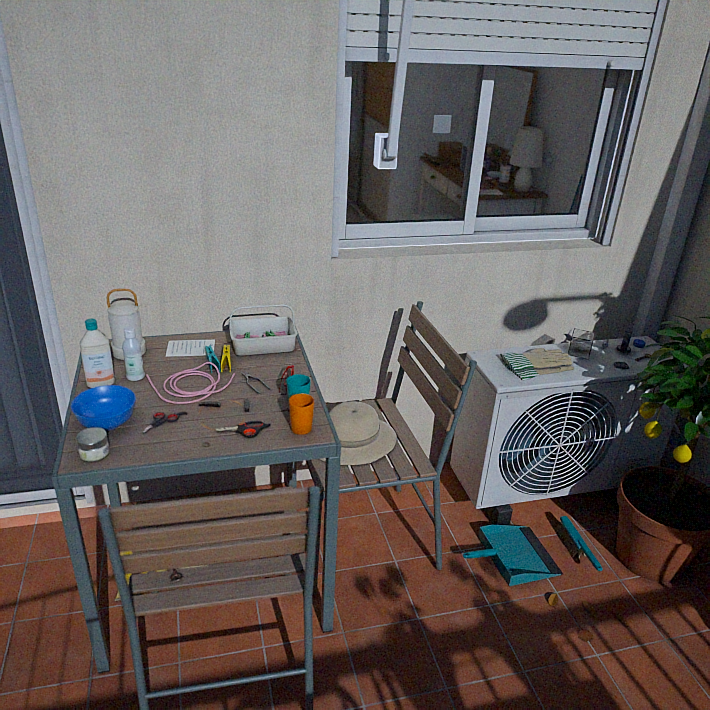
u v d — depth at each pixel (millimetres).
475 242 2466
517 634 2062
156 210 2012
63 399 2309
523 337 2602
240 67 1876
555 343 2658
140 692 1599
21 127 1822
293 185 2080
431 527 2466
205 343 2128
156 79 1837
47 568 2207
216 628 2032
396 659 1965
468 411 2426
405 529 2450
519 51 2075
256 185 2051
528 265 2445
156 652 1947
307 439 1699
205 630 2023
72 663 1901
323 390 2487
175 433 1695
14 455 2377
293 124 1989
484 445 2313
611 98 2355
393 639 2026
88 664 1901
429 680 1908
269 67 1895
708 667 1984
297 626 2052
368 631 2048
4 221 1985
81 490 2510
